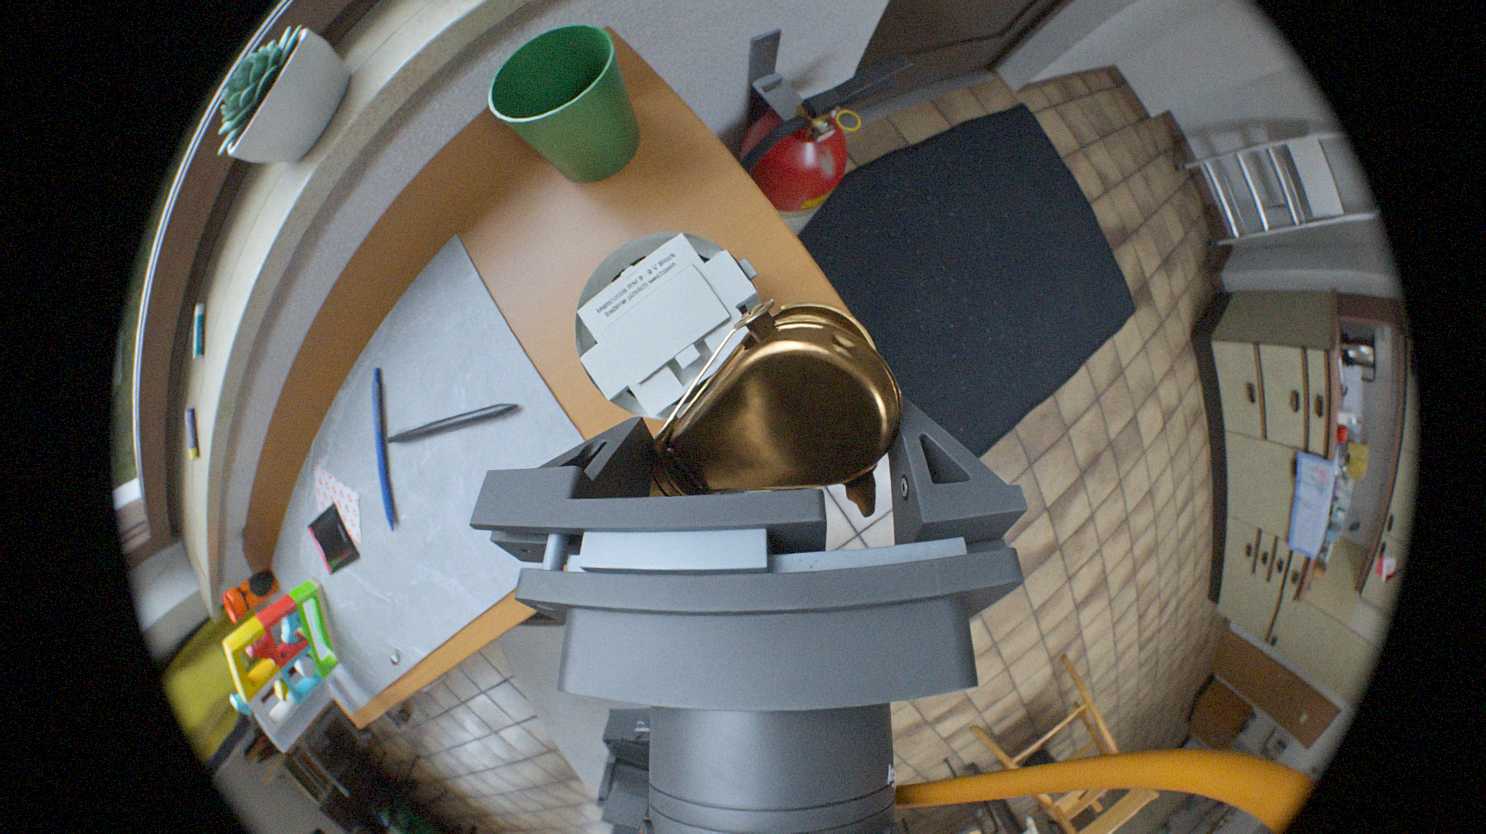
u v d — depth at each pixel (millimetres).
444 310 231
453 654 280
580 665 66
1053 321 1104
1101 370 1156
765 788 53
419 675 283
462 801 1361
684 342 211
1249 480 994
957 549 77
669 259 205
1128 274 1104
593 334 209
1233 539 1183
